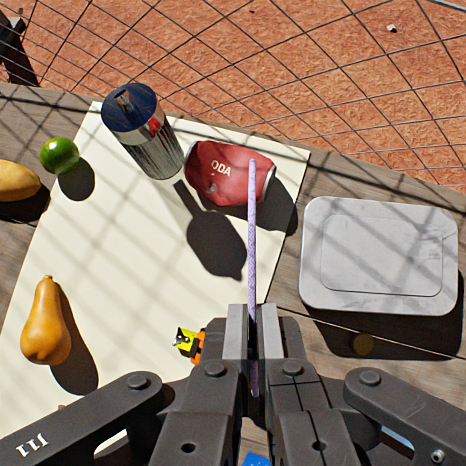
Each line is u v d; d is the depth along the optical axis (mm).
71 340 465
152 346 456
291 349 107
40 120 547
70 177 516
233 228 480
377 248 394
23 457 60
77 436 67
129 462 82
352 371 87
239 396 90
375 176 483
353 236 399
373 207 406
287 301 458
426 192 472
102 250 488
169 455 58
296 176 488
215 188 478
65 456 64
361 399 77
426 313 376
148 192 500
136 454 85
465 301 437
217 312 459
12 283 492
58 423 70
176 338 444
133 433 83
